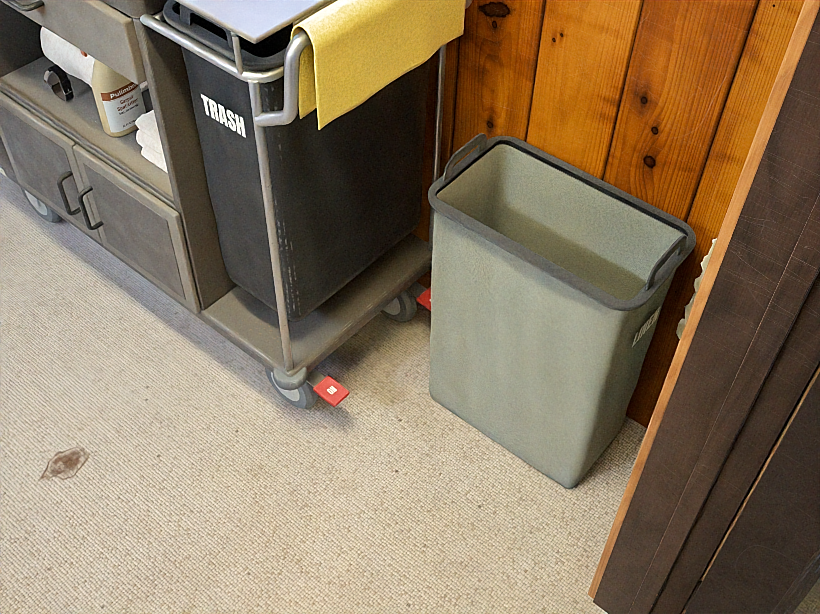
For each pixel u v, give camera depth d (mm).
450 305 1878
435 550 1921
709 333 1226
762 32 1406
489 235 1643
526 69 1752
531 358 1806
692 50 1500
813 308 1094
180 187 1768
